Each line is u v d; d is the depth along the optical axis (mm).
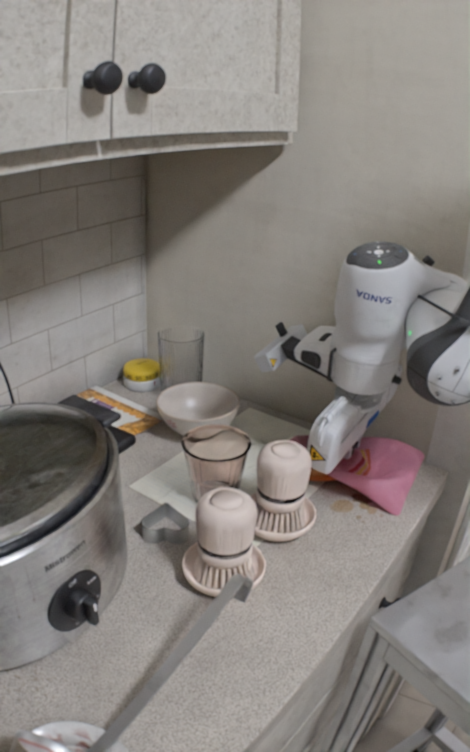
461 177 711
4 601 462
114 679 522
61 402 677
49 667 526
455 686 542
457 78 653
